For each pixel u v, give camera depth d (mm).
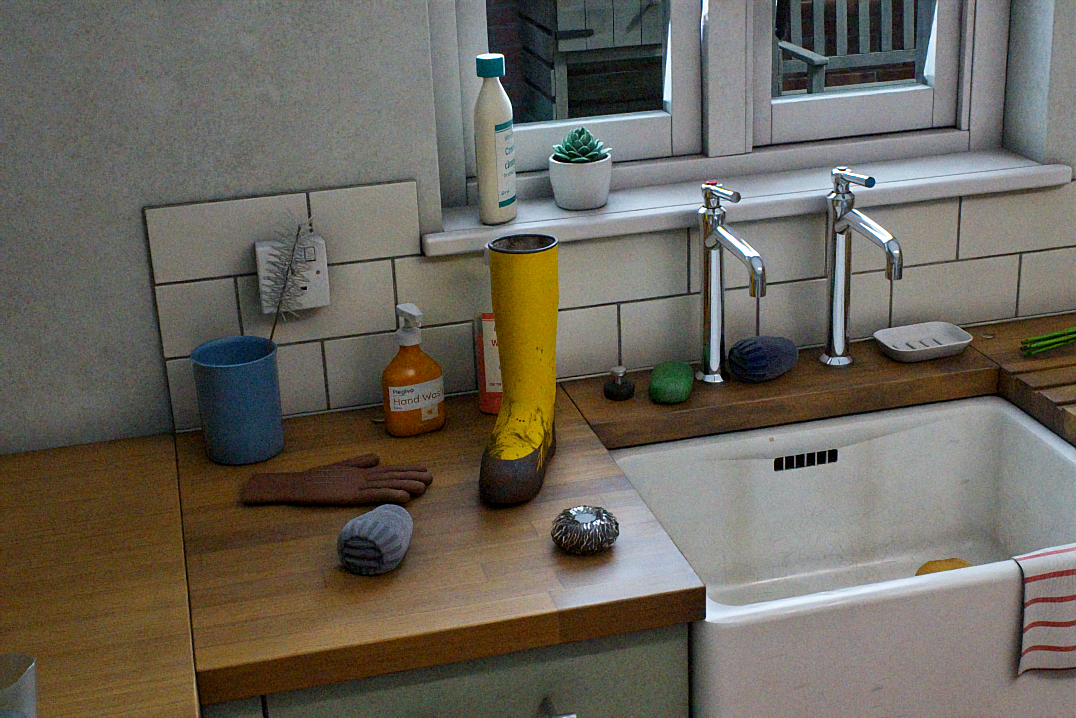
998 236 2220
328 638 1528
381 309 2032
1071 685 1750
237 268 1967
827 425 2060
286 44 1897
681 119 2196
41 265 1915
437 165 1995
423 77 1951
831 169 2230
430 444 1951
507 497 1761
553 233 2032
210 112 1902
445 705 1588
